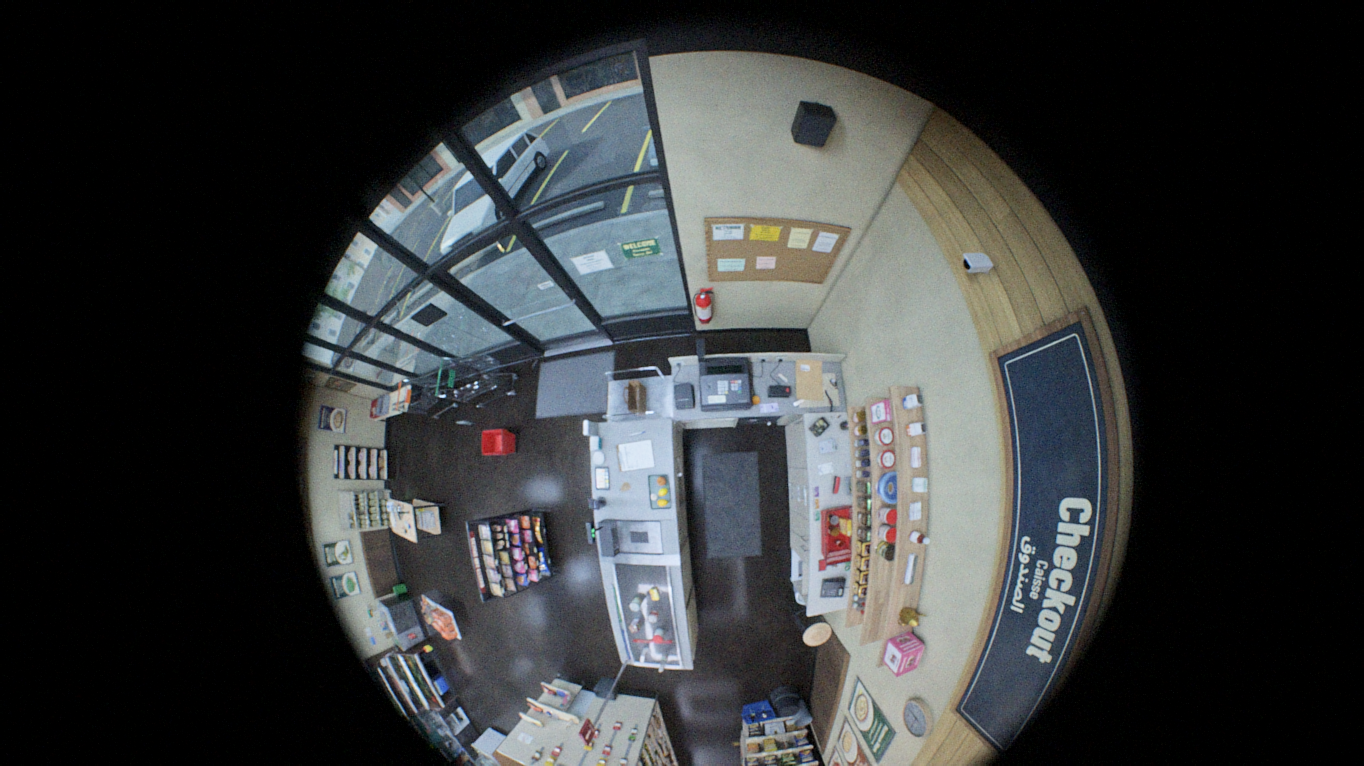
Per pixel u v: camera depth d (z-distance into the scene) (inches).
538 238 50.86
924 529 45.28
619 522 81.94
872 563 55.15
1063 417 13.90
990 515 27.90
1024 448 21.01
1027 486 20.04
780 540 113.72
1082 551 8.64
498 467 117.31
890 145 24.99
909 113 15.47
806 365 89.51
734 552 113.02
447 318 130.55
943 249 30.28
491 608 106.77
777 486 116.41
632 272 129.17
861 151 29.06
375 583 70.79
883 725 35.87
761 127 27.45
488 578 71.91
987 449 29.78
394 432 120.11
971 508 32.83
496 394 121.99
